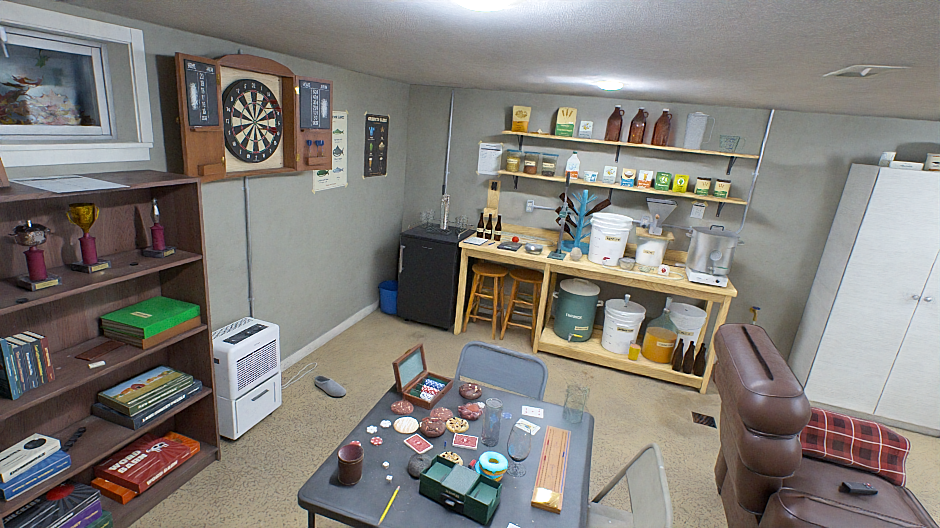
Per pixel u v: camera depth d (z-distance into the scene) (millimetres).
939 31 1054
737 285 3895
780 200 3642
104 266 1866
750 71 1854
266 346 2679
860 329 3275
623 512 1805
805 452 2234
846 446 2206
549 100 4037
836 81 1903
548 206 4265
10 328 1745
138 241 2152
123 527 2038
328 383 3155
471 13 1306
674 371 3631
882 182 3031
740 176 3694
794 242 3680
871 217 3096
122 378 2199
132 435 1986
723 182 3583
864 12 967
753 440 1765
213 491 2290
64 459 1766
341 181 3652
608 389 3536
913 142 3287
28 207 1730
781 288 3790
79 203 1811
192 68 2088
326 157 3077
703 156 3746
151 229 2042
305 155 2978
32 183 1632
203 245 2143
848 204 3356
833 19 1038
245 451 2570
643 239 3730
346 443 1661
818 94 2375
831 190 3516
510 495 1497
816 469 2131
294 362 3479
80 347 1957
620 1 1053
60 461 1754
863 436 2201
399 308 4278
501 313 4369
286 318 3320
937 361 3169
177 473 2265
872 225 3105
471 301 4181
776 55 1492
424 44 1944
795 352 3769
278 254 3119
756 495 1901
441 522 1373
